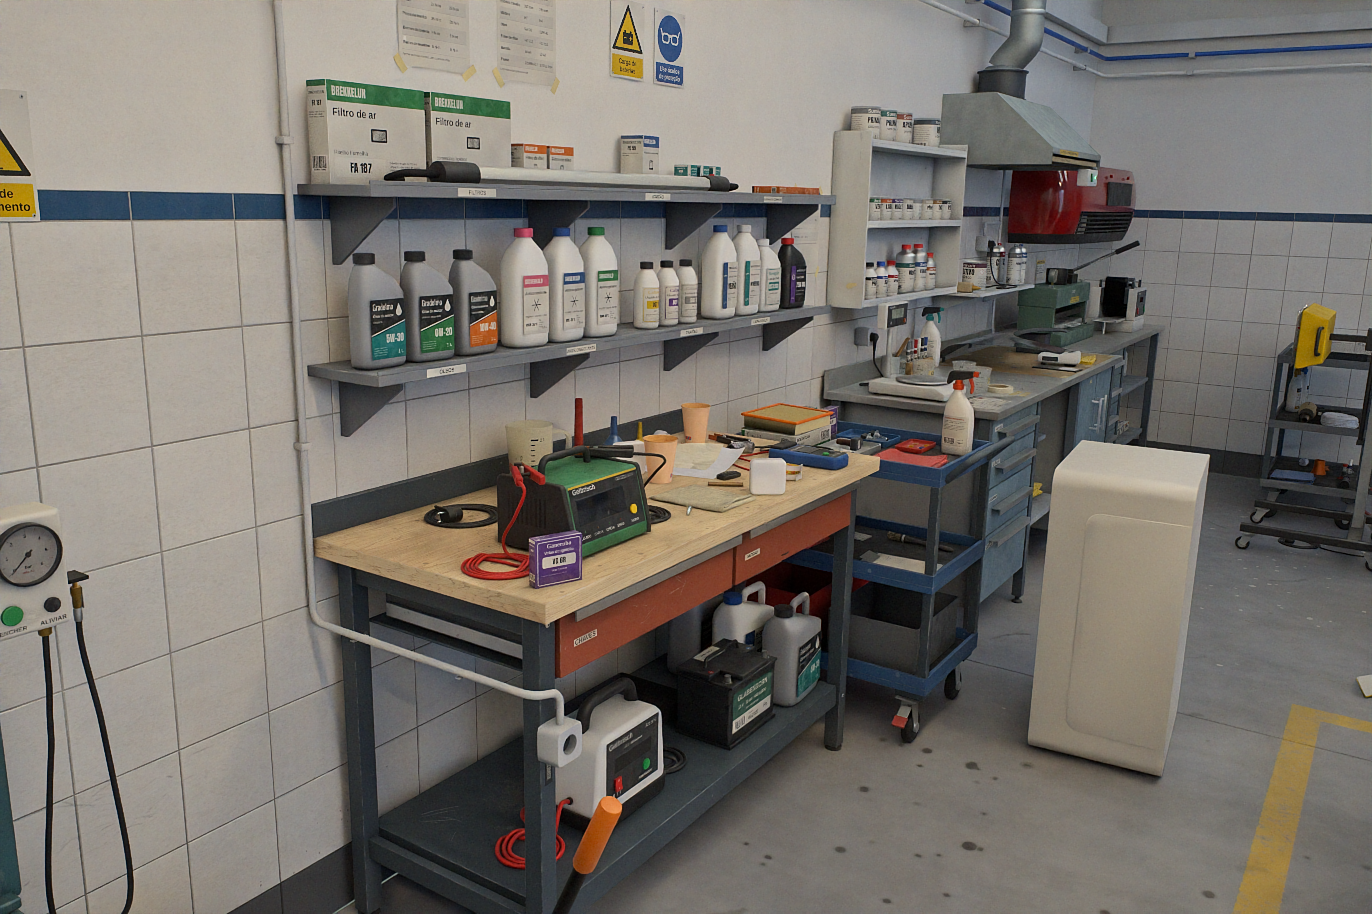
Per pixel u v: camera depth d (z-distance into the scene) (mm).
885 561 3388
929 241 4894
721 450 3078
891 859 2744
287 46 2090
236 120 2024
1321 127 6223
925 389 4014
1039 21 4886
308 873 2418
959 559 3337
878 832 2860
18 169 1721
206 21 1949
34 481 1811
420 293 2254
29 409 1791
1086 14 6269
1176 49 6563
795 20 3667
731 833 2842
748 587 3216
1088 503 3068
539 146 2571
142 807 2058
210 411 2062
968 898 2595
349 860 2514
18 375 1767
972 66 5068
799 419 3433
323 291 2237
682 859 2726
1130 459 3251
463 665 2744
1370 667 3962
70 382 1838
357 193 2055
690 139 3252
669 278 3000
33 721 1865
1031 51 4924
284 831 2346
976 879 2669
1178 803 3029
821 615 3576
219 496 2103
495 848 2378
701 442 3231
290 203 2114
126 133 1858
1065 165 5214
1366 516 5458
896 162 4492
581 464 2328
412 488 2491
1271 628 4314
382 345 2183
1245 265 6556
